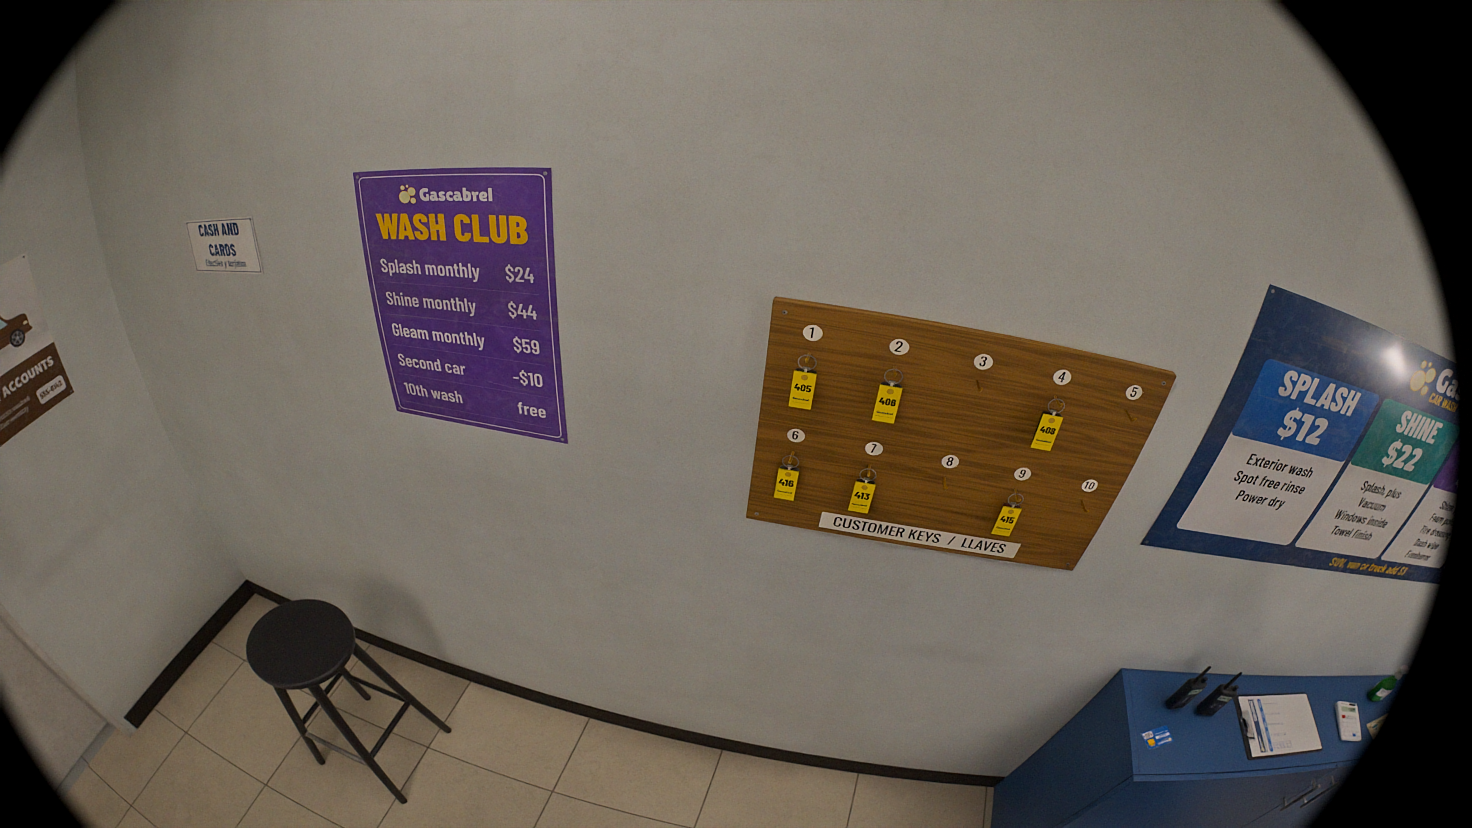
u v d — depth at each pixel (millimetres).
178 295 1383
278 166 1066
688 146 888
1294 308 728
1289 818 1071
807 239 932
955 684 1476
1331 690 1092
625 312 1089
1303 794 971
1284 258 694
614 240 1012
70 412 1397
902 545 1240
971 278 897
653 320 1085
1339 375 750
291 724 1863
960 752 1687
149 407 1738
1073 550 1114
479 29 827
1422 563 851
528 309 1131
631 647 1705
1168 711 1165
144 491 1758
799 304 979
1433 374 649
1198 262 759
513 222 1032
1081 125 707
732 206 930
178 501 1928
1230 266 741
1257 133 603
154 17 865
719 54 788
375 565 1841
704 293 1031
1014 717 1517
